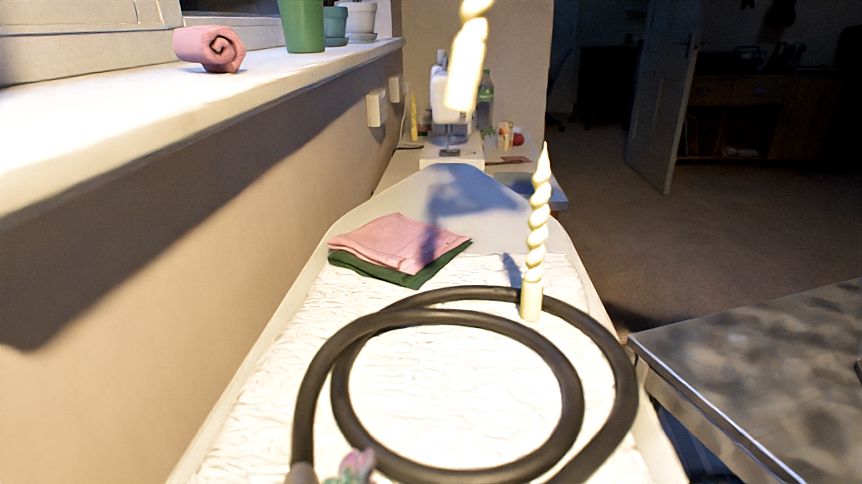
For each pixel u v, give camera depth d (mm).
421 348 471
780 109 3576
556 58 6235
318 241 879
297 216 764
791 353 555
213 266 505
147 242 398
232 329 549
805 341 575
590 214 3117
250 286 595
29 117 326
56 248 307
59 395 311
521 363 448
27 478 288
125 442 373
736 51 3645
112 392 359
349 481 303
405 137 1905
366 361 454
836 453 427
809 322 610
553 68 4993
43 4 545
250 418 390
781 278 2321
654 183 3573
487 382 425
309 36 932
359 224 763
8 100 407
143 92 437
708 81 3517
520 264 627
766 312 633
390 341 482
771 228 2868
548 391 413
